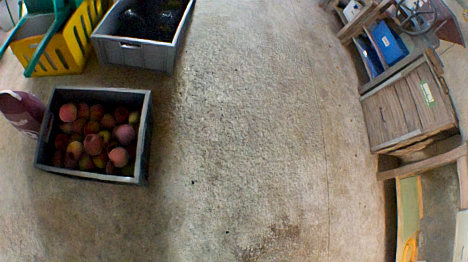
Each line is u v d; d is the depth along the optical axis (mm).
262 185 856
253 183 845
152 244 612
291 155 966
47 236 428
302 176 947
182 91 877
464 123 729
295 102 1102
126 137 525
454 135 808
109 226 573
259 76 1073
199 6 1133
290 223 836
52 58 543
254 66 1088
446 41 819
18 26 334
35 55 359
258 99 1013
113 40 623
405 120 975
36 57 365
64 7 453
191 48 981
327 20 1769
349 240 917
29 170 478
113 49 681
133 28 785
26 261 306
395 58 1096
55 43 478
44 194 486
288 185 902
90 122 536
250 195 821
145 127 582
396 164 1358
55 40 465
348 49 1682
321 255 827
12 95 256
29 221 402
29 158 492
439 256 668
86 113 548
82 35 626
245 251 724
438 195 895
